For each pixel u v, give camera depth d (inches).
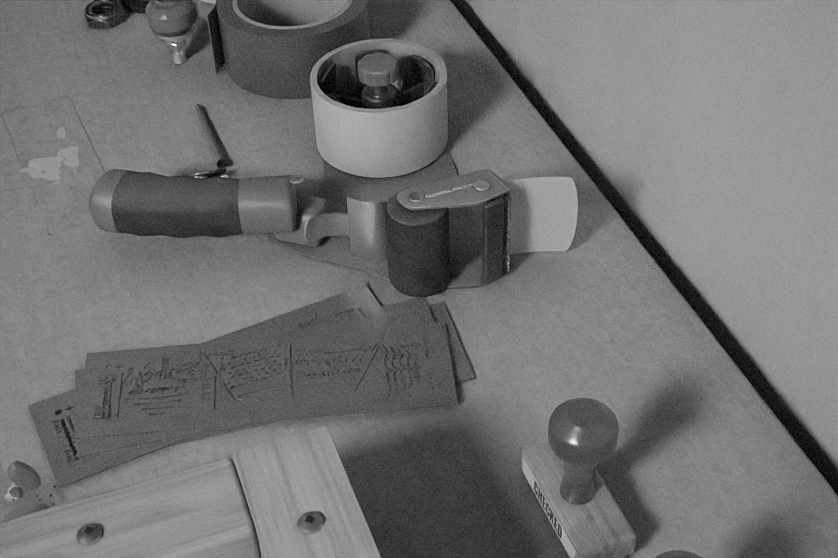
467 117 31.33
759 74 22.61
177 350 25.04
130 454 23.05
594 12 28.75
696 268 27.08
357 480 22.59
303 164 29.99
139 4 35.86
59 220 28.59
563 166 29.66
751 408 23.66
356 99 29.94
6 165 30.30
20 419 23.92
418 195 25.04
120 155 30.48
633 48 27.29
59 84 33.03
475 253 27.20
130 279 26.96
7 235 28.23
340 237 27.74
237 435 23.48
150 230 26.82
